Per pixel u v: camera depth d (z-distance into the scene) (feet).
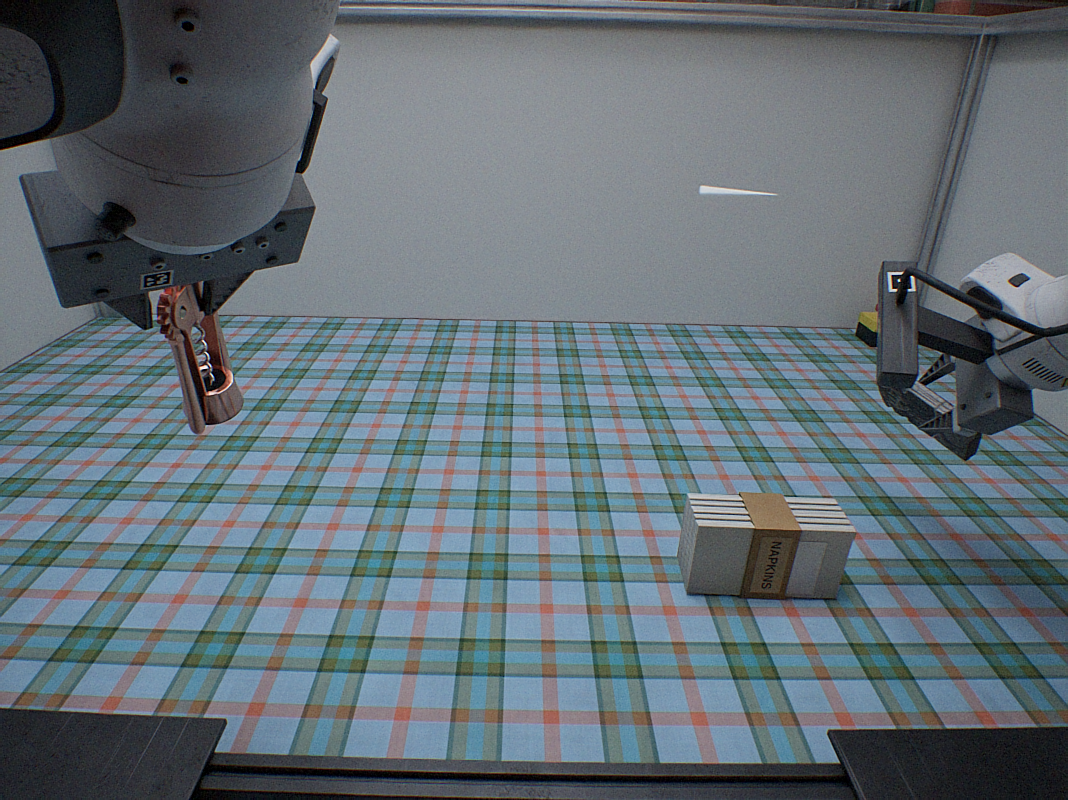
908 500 2.691
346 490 2.685
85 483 2.683
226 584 2.166
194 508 2.547
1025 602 2.147
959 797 1.417
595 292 4.554
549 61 3.928
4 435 3.025
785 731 1.703
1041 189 3.426
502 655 1.924
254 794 1.430
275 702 1.756
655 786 1.480
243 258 1.054
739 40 3.868
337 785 1.449
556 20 3.832
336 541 2.386
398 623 2.030
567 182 4.235
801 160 4.162
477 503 2.622
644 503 2.644
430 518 2.526
